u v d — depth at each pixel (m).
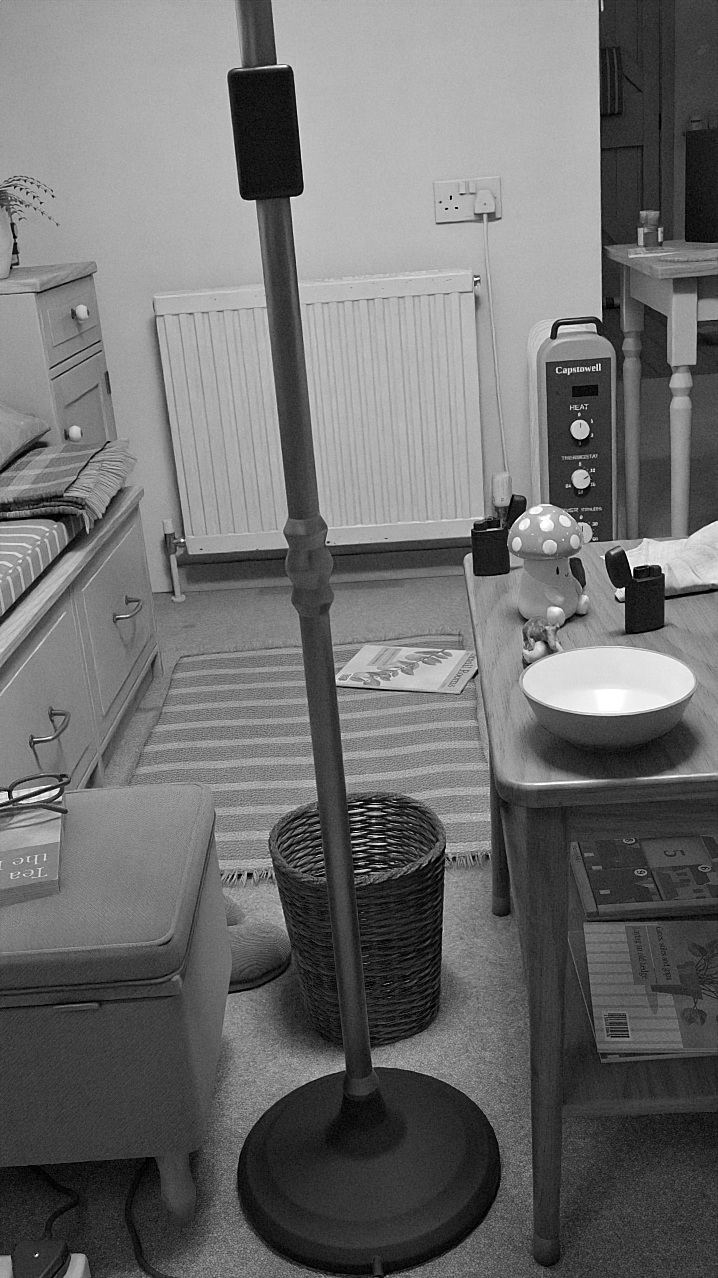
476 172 2.812
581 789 0.978
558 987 1.077
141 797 1.358
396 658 2.605
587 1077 1.156
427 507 2.997
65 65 2.771
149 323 2.965
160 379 3.011
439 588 3.063
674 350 2.412
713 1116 1.340
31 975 1.115
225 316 2.852
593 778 0.980
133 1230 1.250
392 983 1.463
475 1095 1.399
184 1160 1.231
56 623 1.957
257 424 2.938
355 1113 1.261
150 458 3.082
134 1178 1.317
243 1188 1.273
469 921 1.719
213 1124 1.390
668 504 3.603
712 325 6.936
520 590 1.317
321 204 2.852
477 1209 1.226
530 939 1.071
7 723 1.713
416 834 1.555
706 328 6.478
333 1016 1.482
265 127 0.935
